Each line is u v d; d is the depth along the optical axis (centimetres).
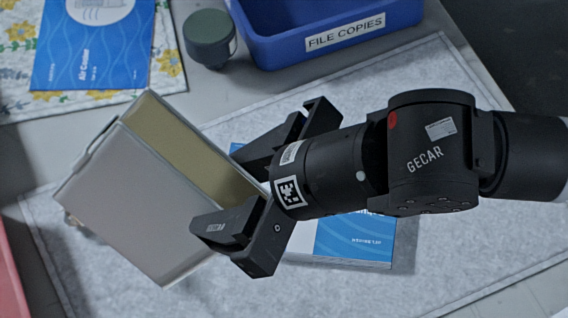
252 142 85.2
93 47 142.3
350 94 138.5
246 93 139.0
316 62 141.7
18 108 137.3
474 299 122.7
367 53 142.5
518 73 252.4
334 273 124.6
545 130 70.6
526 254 125.8
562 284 124.0
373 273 124.6
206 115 137.1
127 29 144.0
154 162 81.9
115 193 88.9
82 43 142.7
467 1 264.5
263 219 76.6
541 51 255.9
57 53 141.8
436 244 126.6
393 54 142.0
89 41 142.9
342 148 72.3
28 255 126.3
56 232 127.6
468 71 140.5
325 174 73.3
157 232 90.5
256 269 76.2
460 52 142.5
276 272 124.7
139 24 144.4
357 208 74.5
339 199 73.8
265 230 76.5
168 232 89.5
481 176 70.0
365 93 138.6
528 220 128.3
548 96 248.7
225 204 83.2
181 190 83.1
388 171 70.0
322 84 139.4
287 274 124.5
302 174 74.9
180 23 145.3
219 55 135.7
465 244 126.6
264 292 123.3
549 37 258.2
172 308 122.2
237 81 140.0
